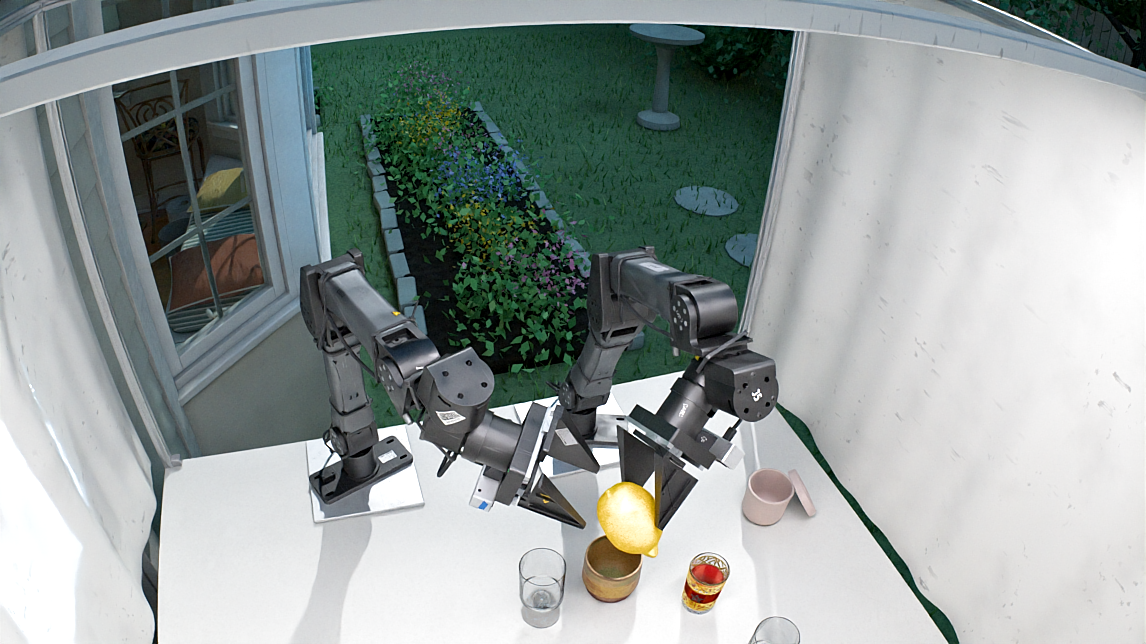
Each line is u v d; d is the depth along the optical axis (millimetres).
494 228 3169
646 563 1095
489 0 241
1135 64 4567
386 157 4220
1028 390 791
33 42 810
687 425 786
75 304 877
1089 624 671
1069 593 708
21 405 628
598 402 1233
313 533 1097
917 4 858
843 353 1214
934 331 969
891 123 985
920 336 999
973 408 904
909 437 1049
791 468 1275
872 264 1097
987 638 858
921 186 944
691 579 972
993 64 748
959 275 901
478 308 2967
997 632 837
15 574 531
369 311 828
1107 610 641
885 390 1094
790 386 1381
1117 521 632
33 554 587
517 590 1042
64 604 625
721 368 737
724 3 271
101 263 1188
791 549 1118
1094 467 685
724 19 275
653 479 1247
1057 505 752
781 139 1212
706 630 990
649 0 260
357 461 1154
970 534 913
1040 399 767
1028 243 766
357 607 989
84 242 881
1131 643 576
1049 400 751
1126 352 629
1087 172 645
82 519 740
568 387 1222
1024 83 709
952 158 867
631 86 5862
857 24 296
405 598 1013
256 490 1159
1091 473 689
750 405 728
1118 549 632
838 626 985
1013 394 823
